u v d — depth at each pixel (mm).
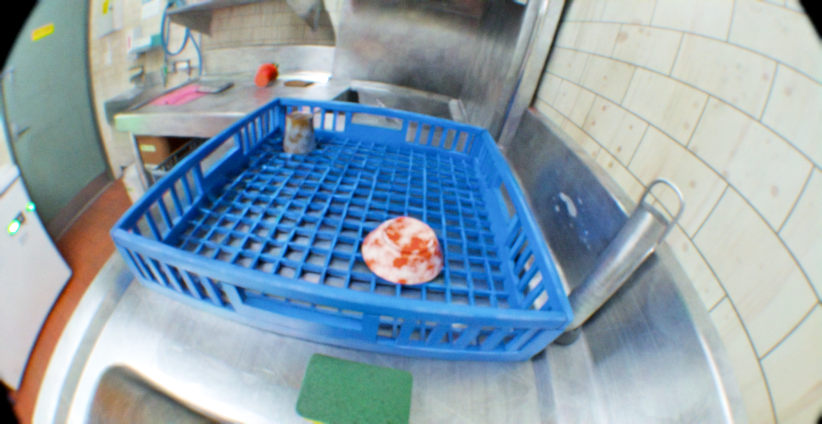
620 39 290
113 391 135
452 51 1064
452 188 528
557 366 263
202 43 965
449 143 739
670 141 222
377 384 212
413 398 235
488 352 263
